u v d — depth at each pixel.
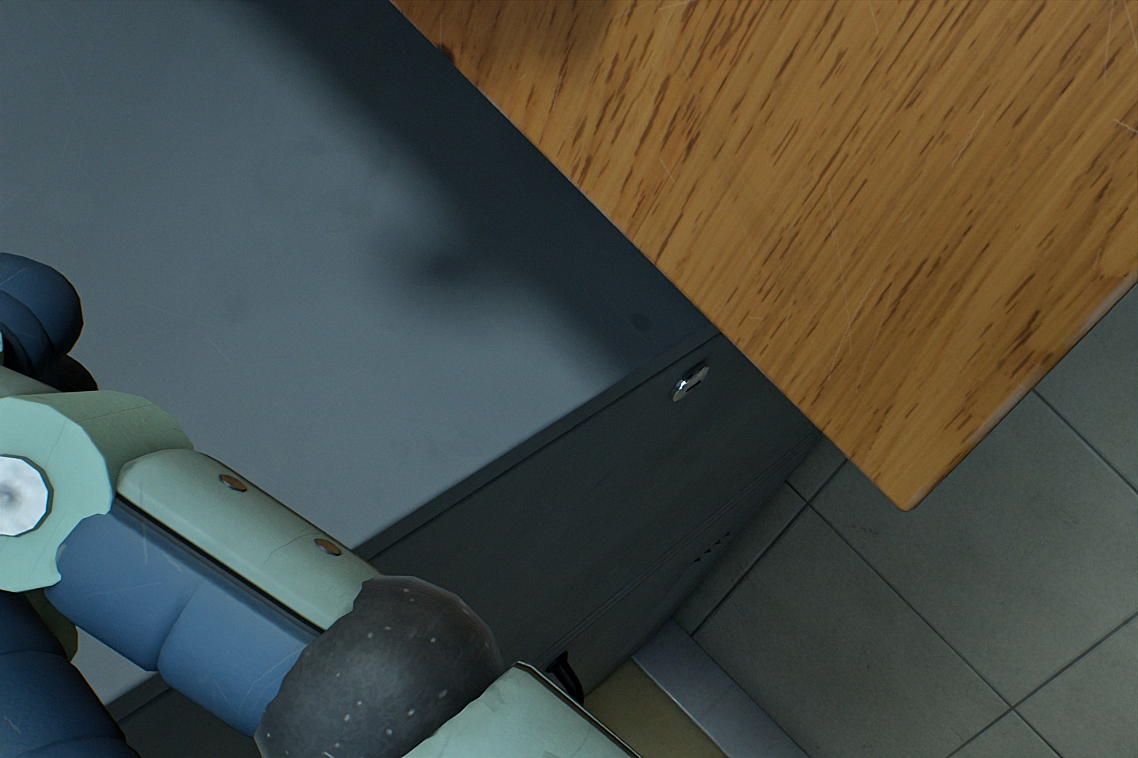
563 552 0.665
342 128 0.485
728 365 0.627
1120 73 0.245
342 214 0.462
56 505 0.095
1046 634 1.303
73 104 0.429
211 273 0.420
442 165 0.501
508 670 0.103
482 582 0.570
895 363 0.300
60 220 0.402
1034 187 0.264
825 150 0.284
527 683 0.103
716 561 1.414
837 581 1.413
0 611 0.104
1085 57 0.247
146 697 0.351
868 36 0.267
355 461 0.408
